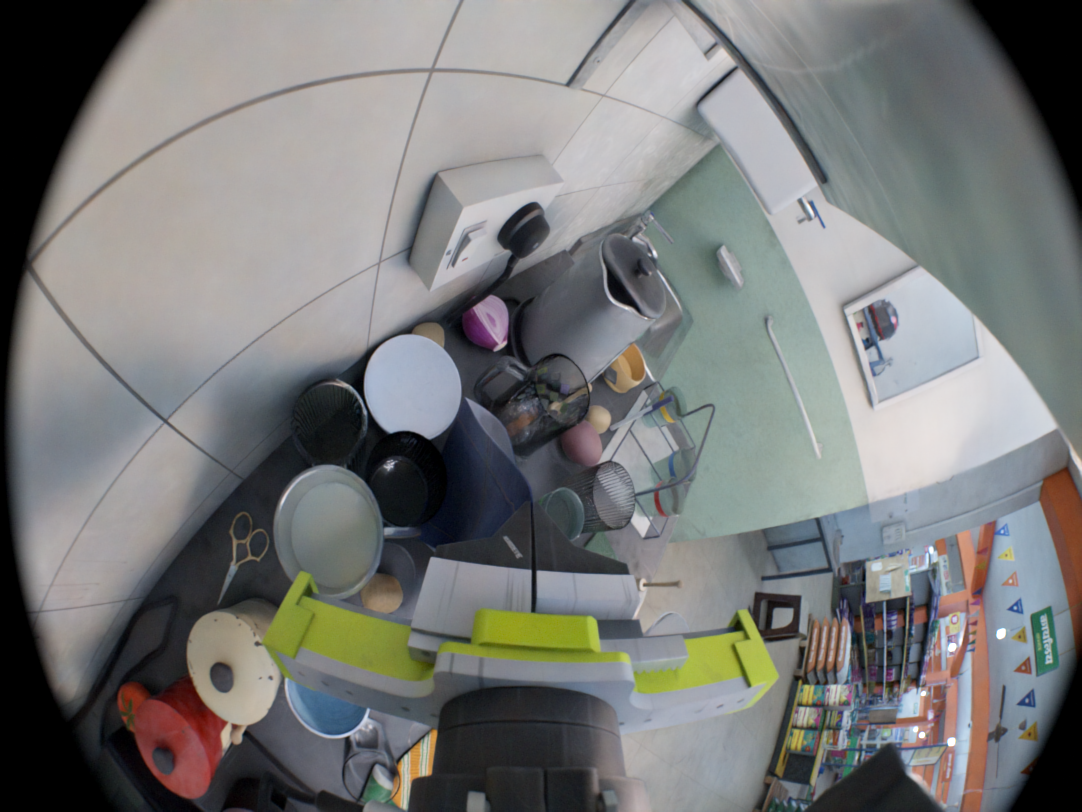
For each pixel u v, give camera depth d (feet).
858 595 13.666
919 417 2.162
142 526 0.369
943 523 4.669
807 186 1.067
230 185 0.235
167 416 0.351
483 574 0.350
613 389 2.097
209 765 0.290
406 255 0.826
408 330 1.295
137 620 0.391
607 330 1.350
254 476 0.881
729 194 2.513
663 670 0.301
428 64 0.344
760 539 8.966
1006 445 1.298
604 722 0.226
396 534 0.851
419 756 0.929
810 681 8.878
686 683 0.296
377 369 1.167
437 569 0.342
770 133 1.032
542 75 0.538
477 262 0.967
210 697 0.377
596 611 0.353
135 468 0.296
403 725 0.955
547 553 0.411
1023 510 3.232
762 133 1.055
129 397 0.228
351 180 0.444
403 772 0.857
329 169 0.381
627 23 0.467
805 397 3.066
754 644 0.332
